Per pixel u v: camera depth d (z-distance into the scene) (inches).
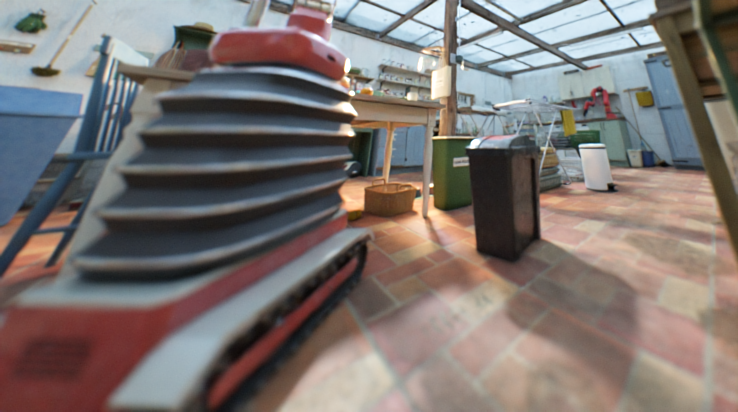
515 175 40.79
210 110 21.45
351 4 137.04
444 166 67.68
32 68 80.30
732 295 27.98
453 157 69.22
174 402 12.80
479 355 20.52
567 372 18.84
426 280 31.84
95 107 36.02
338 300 27.30
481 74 255.43
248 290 19.92
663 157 170.74
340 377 18.74
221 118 20.97
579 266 34.90
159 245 17.47
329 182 29.75
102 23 94.68
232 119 21.07
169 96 21.39
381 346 21.56
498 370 19.15
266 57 27.26
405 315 25.41
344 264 30.61
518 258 37.13
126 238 17.90
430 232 48.93
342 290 28.94
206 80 23.75
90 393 13.54
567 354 20.51
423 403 16.79
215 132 20.11
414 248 41.58
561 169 119.79
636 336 22.30
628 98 195.69
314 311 25.36
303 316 22.42
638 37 168.80
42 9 86.39
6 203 56.14
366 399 17.10
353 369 19.39
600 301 27.29
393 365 19.70
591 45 186.94
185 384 13.36
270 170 22.11
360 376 18.80
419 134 159.94
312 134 27.06
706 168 24.68
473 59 234.24
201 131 19.82
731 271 32.94
